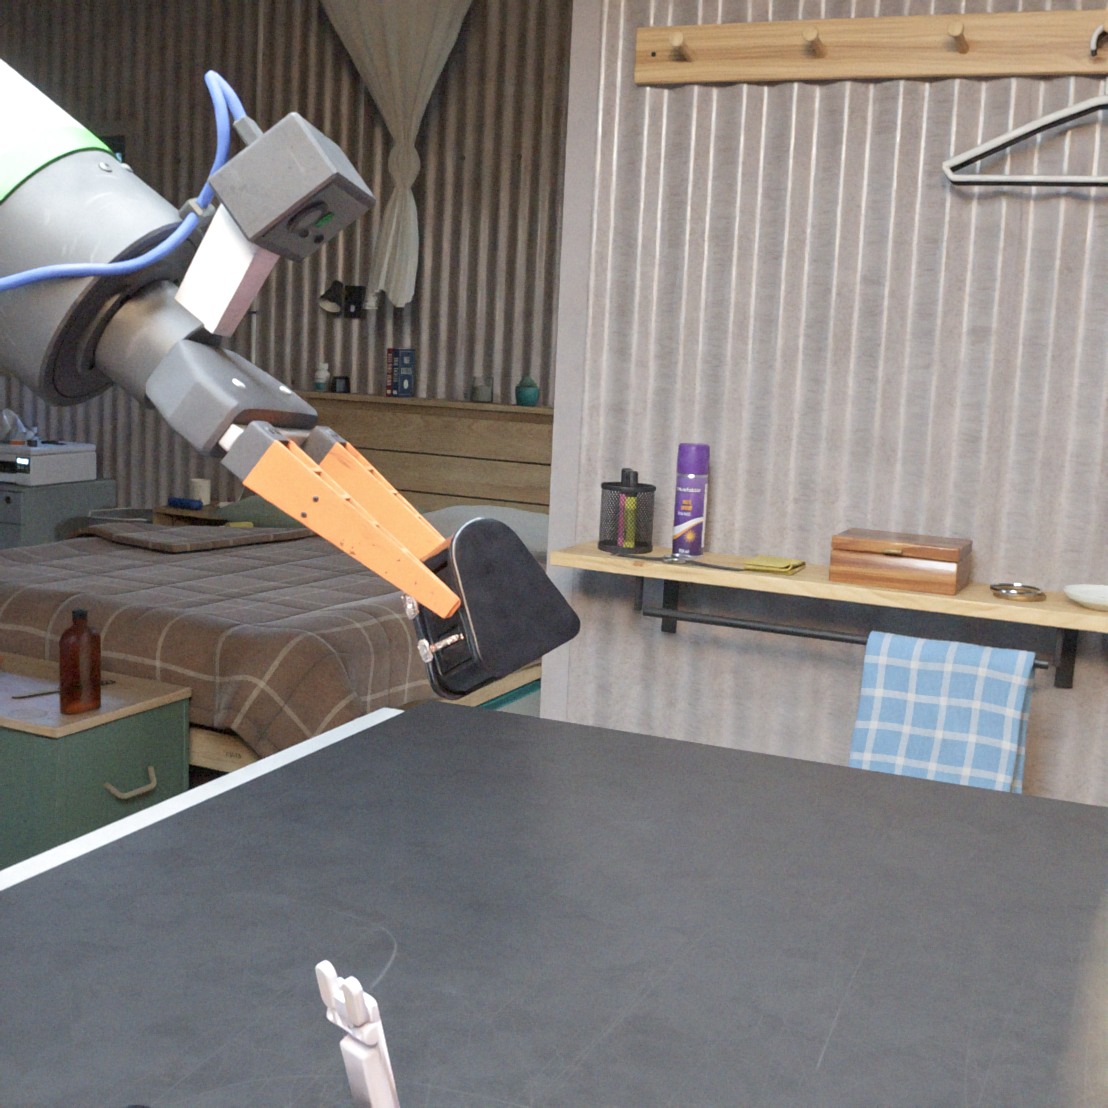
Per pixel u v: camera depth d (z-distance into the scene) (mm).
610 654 2220
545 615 577
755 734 2134
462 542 570
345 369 5356
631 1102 778
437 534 639
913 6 1913
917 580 1859
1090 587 1852
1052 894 1111
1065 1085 814
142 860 1094
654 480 2169
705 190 2080
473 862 1127
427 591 560
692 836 1210
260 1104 757
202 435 549
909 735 1874
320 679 3089
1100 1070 833
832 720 2092
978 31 1859
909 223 1959
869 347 1997
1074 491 1908
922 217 1954
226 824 1184
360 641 3265
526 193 4953
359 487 634
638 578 2030
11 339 572
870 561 1883
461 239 5070
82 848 1120
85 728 2860
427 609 602
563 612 581
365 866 1107
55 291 558
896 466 2010
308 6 5231
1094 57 1801
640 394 2157
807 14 1977
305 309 5399
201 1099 758
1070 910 1080
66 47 5751
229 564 4068
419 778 1333
